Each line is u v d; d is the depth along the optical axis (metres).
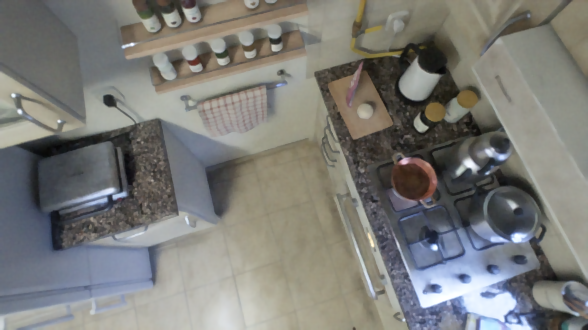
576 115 0.555
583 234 0.551
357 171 1.314
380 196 1.277
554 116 0.555
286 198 2.201
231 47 1.130
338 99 1.397
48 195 1.190
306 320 1.969
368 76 1.433
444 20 1.393
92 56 0.988
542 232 1.092
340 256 2.085
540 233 1.096
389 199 1.256
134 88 1.189
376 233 1.238
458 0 0.829
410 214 1.242
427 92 1.327
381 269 1.289
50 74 0.726
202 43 1.079
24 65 0.648
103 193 1.199
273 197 2.203
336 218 2.160
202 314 1.978
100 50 0.976
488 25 0.763
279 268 2.062
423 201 1.189
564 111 0.558
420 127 1.310
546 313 1.153
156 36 0.904
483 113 1.325
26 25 0.692
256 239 2.117
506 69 0.610
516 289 1.178
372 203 1.274
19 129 0.752
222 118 1.442
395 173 1.258
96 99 1.183
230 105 1.349
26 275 1.097
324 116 1.708
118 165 1.296
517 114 0.615
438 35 1.465
